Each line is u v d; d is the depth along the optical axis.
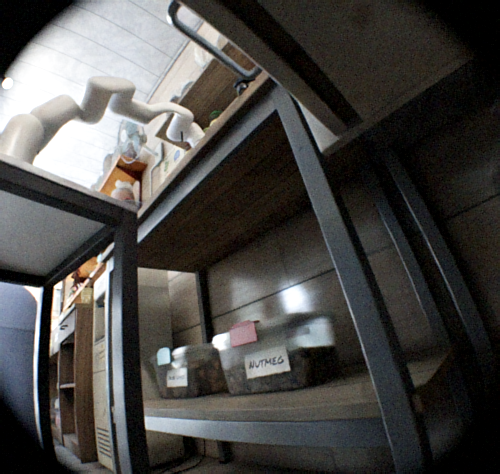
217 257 1.225
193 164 0.651
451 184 0.642
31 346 1.310
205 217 0.887
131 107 0.897
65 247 0.572
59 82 2.276
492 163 0.574
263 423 0.373
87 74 2.294
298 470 0.771
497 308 0.521
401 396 0.249
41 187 0.367
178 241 1.006
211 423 0.451
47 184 0.377
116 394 0.359
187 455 1.129
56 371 2.400
